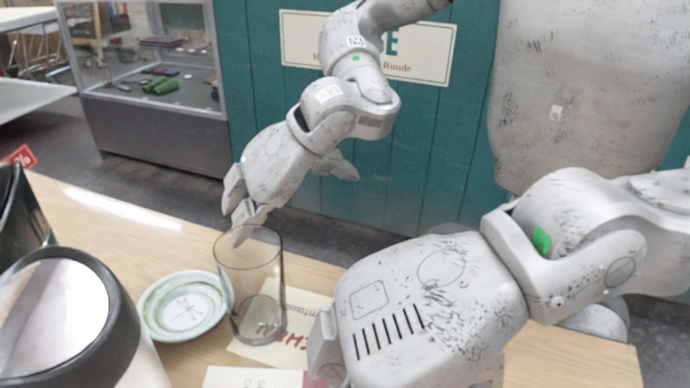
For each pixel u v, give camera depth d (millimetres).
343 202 1714
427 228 1620
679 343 1222
